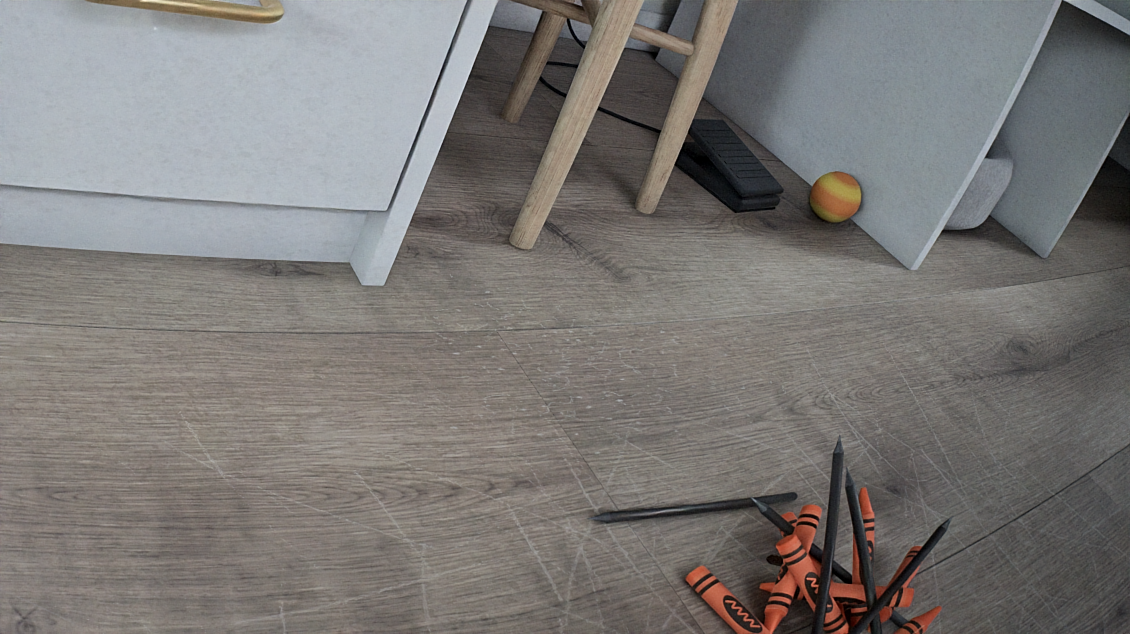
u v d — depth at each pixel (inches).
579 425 23.48
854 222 42.01
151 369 21.33
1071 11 45.09
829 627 16.93
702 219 37.62
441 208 32.68
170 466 18.63
